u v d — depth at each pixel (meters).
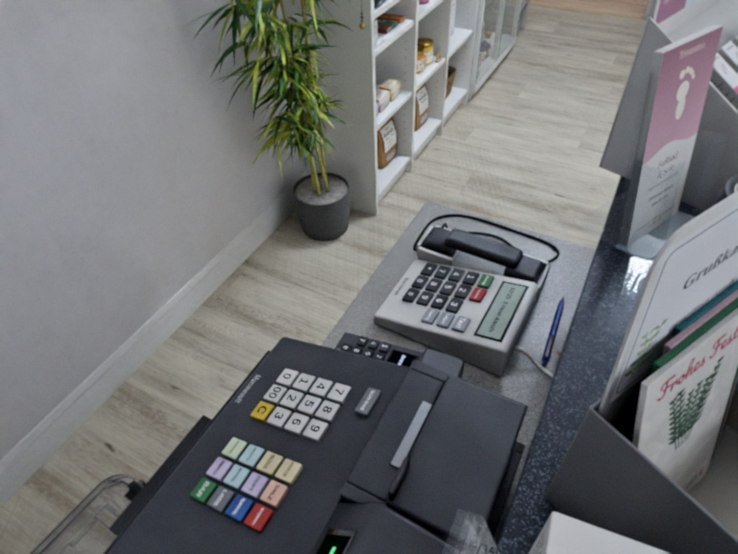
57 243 1.337
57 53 1.186
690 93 0.526
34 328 1.355
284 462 0.474
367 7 1.676
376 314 0.772
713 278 0.301
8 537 1.370
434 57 2.446
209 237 1.865
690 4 0.637
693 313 0.313
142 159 1.493
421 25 2.390
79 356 1.514
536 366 0.721
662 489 0.289
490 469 0.429
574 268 0.861
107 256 1.491
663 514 0.298
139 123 1.445
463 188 2.395
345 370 0.549
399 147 2.429
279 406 0.533
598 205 2.282
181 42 1.485
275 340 1.805
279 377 0.558
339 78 1.902
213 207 1.833
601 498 0.342
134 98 1.405
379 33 1.921
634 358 0.294
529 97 2.992
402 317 0.756
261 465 0.478
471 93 2.987
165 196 1.616
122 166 1.440
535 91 3.041
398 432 0.465
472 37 2.690
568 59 3.335
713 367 0.322
